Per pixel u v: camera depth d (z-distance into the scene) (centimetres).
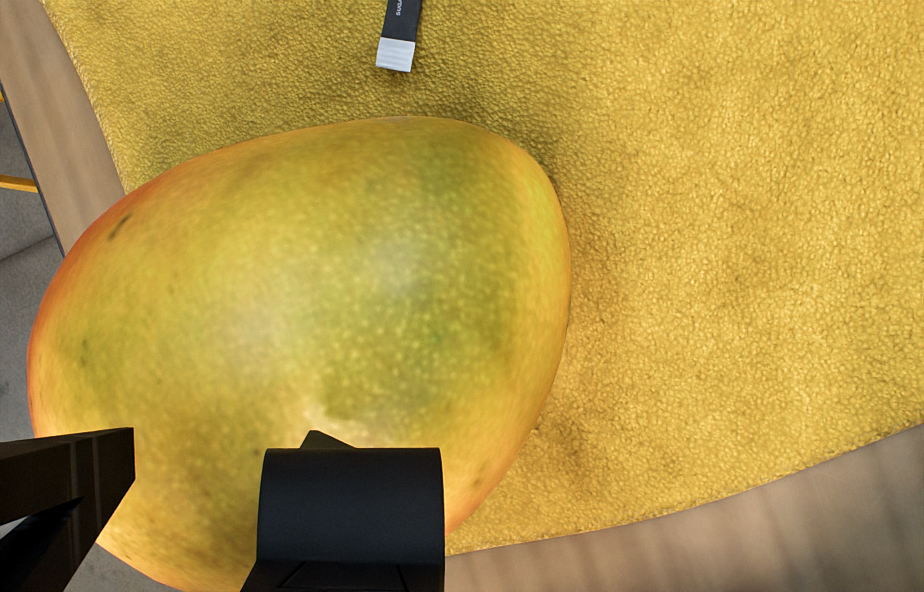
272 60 29.7
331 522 9.4
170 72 31.1
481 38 27.2
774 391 25.5
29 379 21.8
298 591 8.6
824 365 25.0
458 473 20.3
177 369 18.8
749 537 26.5
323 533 9.3
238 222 19.5
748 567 26.6
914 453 24.6
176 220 20.2
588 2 26.0
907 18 23.2
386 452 10.0
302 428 18.7
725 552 26.8
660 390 26.7
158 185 21.6
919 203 23.7
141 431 19.0
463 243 19.5
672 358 26.5
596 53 26.1
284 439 18.7
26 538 14.4
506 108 27.2
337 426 18.7
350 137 20.8
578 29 26.2
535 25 26.6
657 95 25.6
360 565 9.2
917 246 23.8
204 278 19.1
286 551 9.3
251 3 29.7
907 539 25.0
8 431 158.7
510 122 27.2
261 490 9.5
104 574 155.3
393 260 18.9
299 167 20.1
